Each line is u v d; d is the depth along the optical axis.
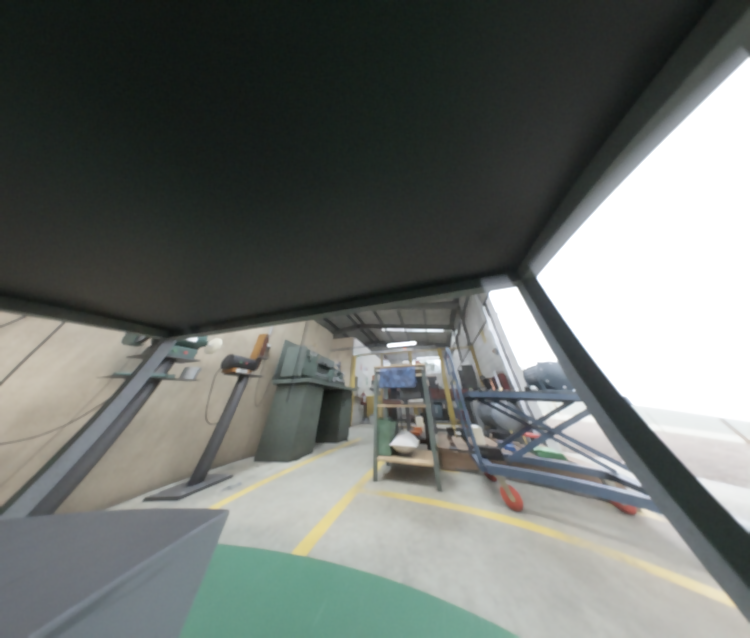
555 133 0.276
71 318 0.735
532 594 0.635
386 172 0.305
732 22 0.214
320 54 0.219
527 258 0.464
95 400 1.292
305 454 1.993
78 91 0.266
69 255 0.501
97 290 0.627
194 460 1.657
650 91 0.253
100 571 0.190
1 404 1.116
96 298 0.669
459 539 0.795
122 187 0.350
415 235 0.411
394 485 1.239
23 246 0.486
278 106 0.250
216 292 0.622
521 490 1.286
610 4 0.213
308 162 0.295
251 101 0.249
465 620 0.283
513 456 1.160
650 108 0.251
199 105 0.257
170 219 0.394
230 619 0.295
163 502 1.258
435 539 0.785
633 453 0.319
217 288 0.602
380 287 0.589
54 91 0.270
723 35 0.217
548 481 1.030
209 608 0.313
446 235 0.412
